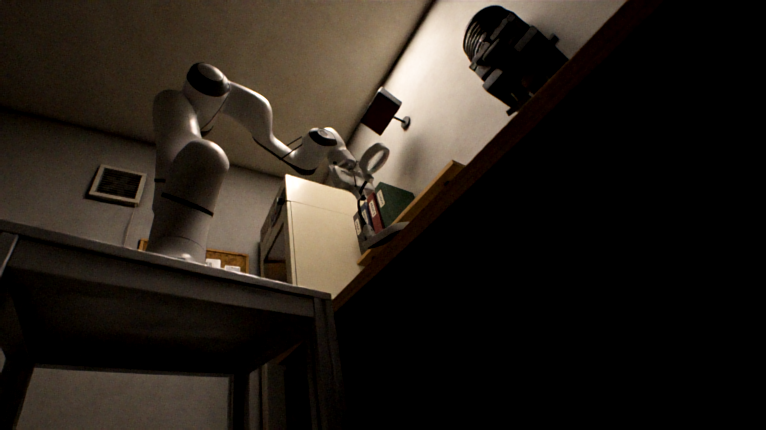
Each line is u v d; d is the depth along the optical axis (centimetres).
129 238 167.8
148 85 177.4
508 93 69.3
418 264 59.7
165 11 147.6
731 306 53.0
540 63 63.5
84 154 181.2
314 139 102.3
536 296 85.5
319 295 51.9
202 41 162.6
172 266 38.4
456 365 69.9
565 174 42.9
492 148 39.7
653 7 24.2
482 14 77.1
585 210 51.5
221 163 64.2
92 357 55.7
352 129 225.3
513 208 48.3
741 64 29.1
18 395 46.3
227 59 172.7
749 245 51.4
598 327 75.0
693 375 58.7
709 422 54.8
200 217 62.0
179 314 49.6
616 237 61.9
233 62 174.6
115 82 172.4
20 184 153.5
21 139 166.2
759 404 48.3
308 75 187.6
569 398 80.9
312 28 165.4
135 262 36.3
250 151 229.1
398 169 169.4
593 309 76.6
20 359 47.8
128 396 130.3
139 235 171.5
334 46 175.1
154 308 46.8
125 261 35.2
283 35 166.4
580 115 34.2
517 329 89.8
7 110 170.8
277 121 211.5
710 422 54.7
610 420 54.2
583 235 59.1
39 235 30.6
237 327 57.4
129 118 192.5
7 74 155.7
